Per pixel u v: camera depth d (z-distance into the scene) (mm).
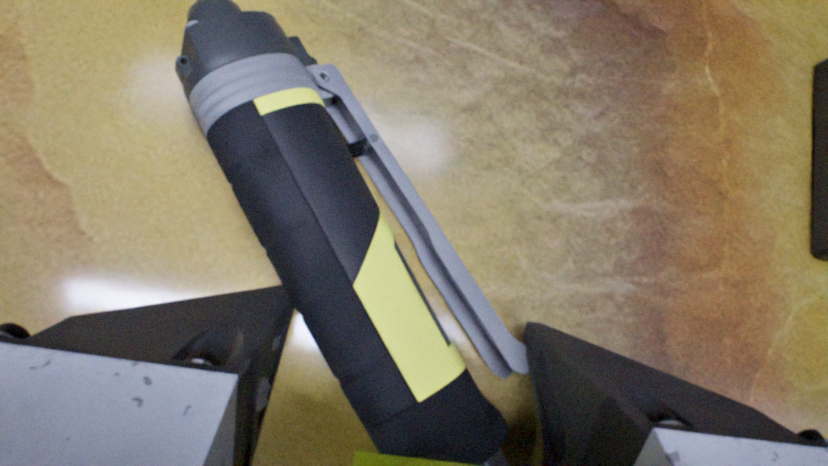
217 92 126
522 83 168
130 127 146
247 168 125
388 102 160
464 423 120
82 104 145
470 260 155
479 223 157
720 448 80
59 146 142
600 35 176
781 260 172
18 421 62
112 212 141
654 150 172
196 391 71
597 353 125
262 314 111
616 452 91
